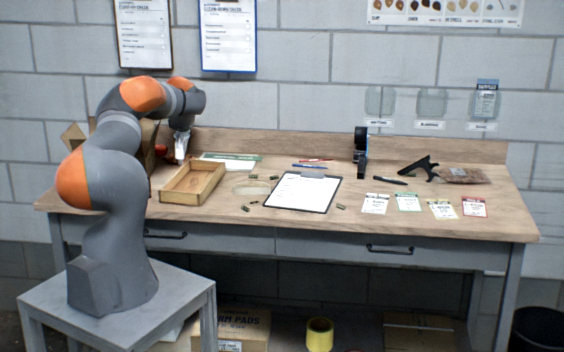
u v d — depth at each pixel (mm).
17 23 2626
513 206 2223
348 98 2561
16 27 2632
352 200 2267
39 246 3056
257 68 2538
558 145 2522
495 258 2123
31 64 2688
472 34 2400
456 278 2820
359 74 2517
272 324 2821
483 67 2441
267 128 2660
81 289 1769
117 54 2619
